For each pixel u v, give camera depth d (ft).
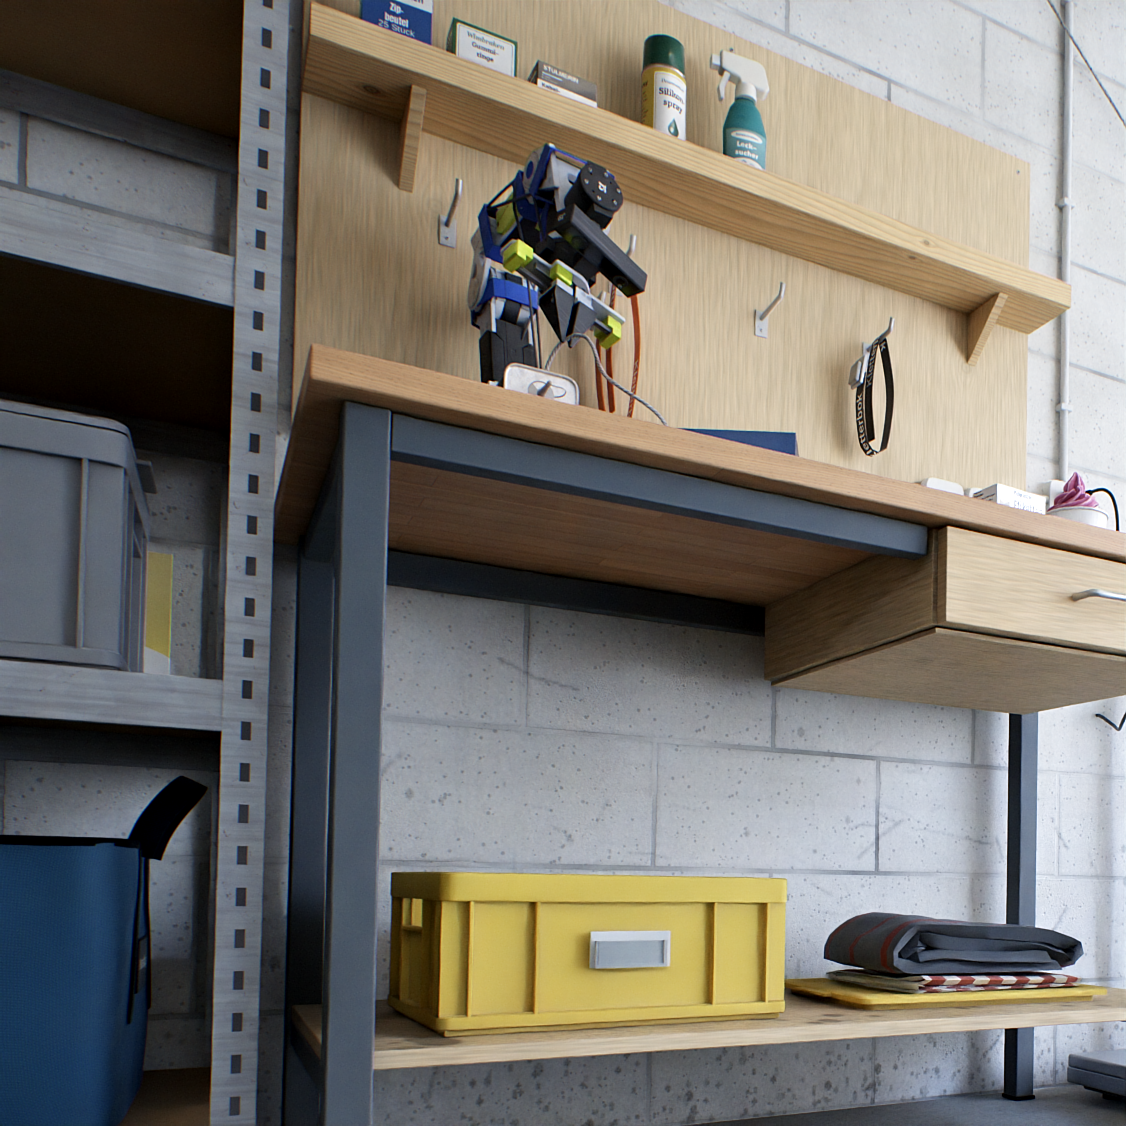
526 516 4.584
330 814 3.481
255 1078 3.499
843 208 6.017
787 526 4.273
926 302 6.782
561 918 4.143
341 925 3.453
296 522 4.709
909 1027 4.624
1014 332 7.124
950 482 6.774
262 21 3.544
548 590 5.419
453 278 5.382
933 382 6.801
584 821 5.741
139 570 4.005
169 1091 4.253
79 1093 3.442
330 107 5.116
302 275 5.049
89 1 4.123
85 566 3.406
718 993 4.481
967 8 7.045
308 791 4.862
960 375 6.905
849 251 6.262
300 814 4.845
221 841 3.460
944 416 6.840
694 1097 6.029
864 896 6.585
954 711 6.931
